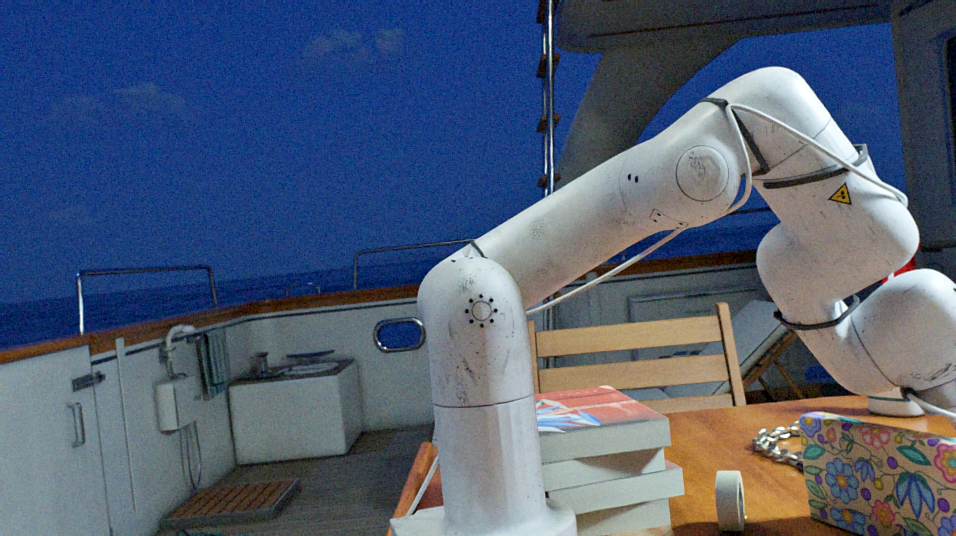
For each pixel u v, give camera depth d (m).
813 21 4.510
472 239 5.157
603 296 5.076
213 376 4.081
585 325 5.082
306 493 3.826
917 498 0.665
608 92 4.730
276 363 5.116
